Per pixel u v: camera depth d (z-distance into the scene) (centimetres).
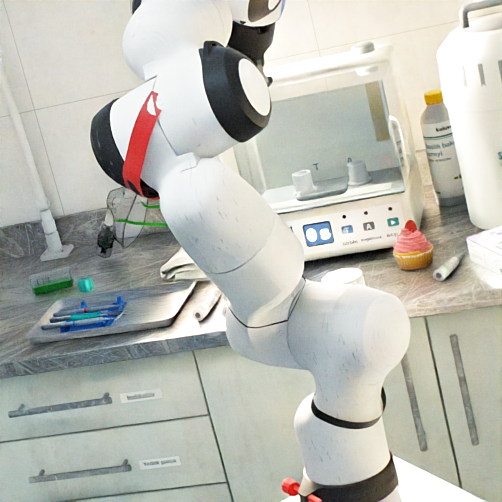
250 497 249.9
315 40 278.2
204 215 160.9
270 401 242.5
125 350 242.5
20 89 296.8
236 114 159.8
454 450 237.4
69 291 277.1
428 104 261.6
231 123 160.4
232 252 163.8
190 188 161.2
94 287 275.4
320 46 278.4
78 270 288.4
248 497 250.0
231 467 248.8
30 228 305.1
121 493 256.2
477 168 240.6
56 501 260.8
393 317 170.9
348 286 175.2
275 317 176.8
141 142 163.8
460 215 259.2
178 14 167.5
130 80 290.3
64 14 288.8
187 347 239.4
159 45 166.5
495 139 236.0
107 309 257.5
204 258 165.1
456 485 239.5
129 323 246.1
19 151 301.7
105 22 287.3
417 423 233.4
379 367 171.7
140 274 275.5
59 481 258.4
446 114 260.3
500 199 239.7
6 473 260.6
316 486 182.9
